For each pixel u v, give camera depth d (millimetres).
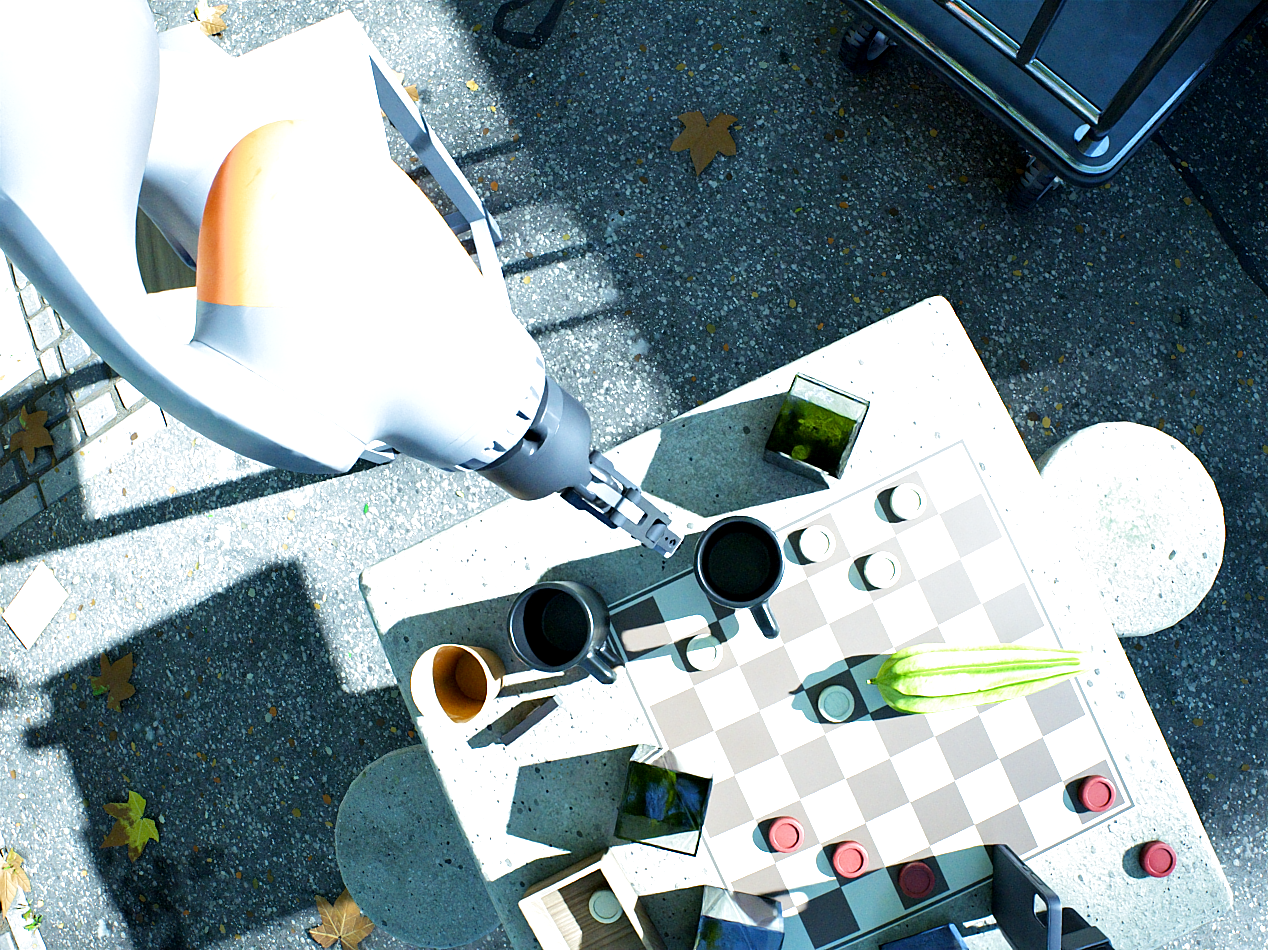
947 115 1582
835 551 786
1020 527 767
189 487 1688
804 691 774
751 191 1612
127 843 1610
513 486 485
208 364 336
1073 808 728
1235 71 1519
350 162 335
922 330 801
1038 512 766
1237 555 1412
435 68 1738
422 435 412
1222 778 1367
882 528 783
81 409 1751
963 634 761
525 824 790
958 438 784
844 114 1609
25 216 285
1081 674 743
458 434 419
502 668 797
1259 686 1378
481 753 804
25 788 1657
